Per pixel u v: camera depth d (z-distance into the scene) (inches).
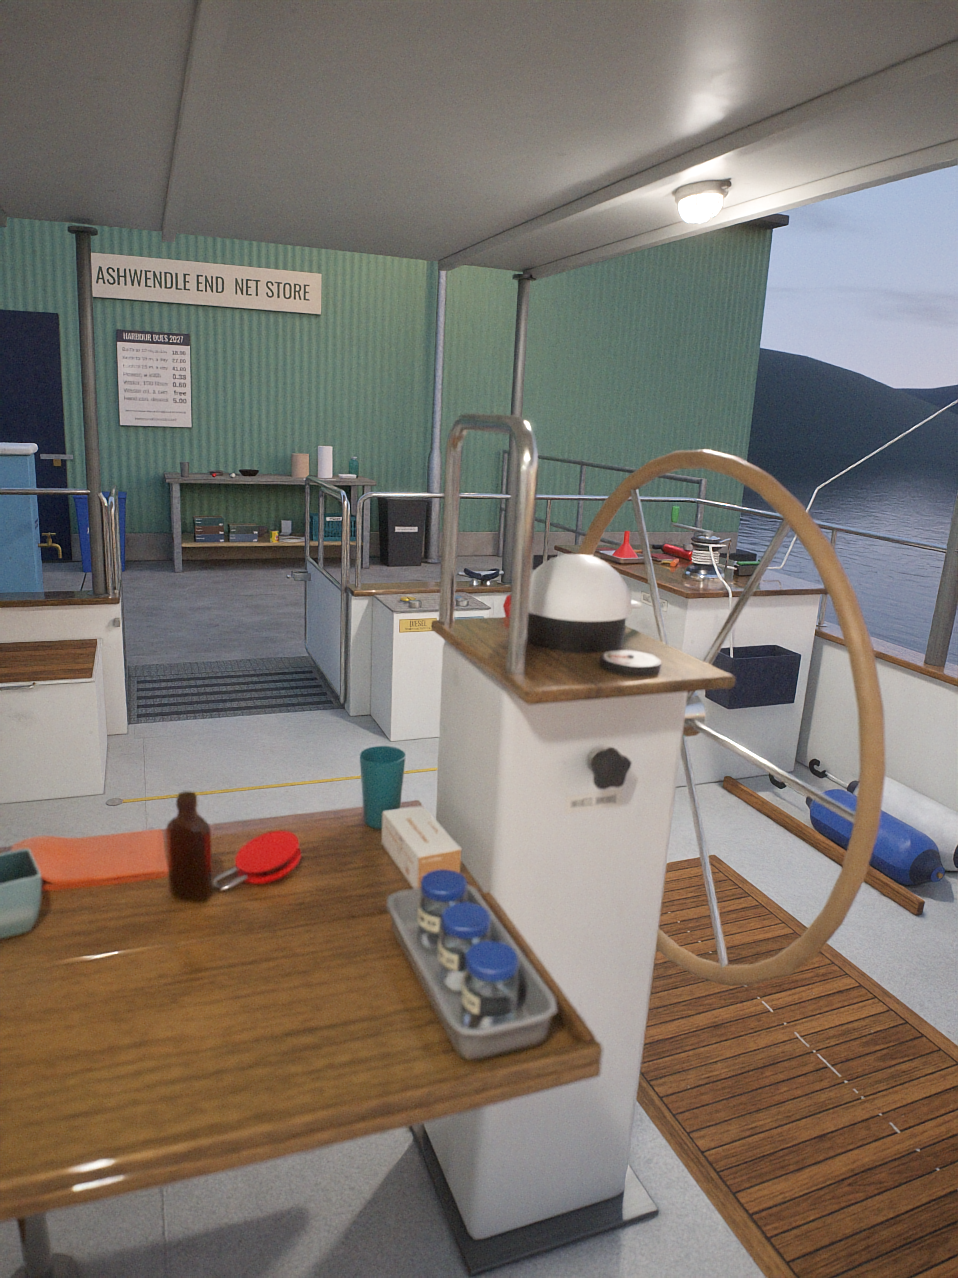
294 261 297.54
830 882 110.34
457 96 70.97
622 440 362.16
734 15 53.54
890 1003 86.69
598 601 51.80
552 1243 58.71
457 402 331.88
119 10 56.73
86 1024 37.66
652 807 54.12
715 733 56.26
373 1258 57.39
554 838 51.91
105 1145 31.45
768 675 128.51
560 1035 38.88
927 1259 58.60
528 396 341.84
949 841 111.50
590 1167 60.67
